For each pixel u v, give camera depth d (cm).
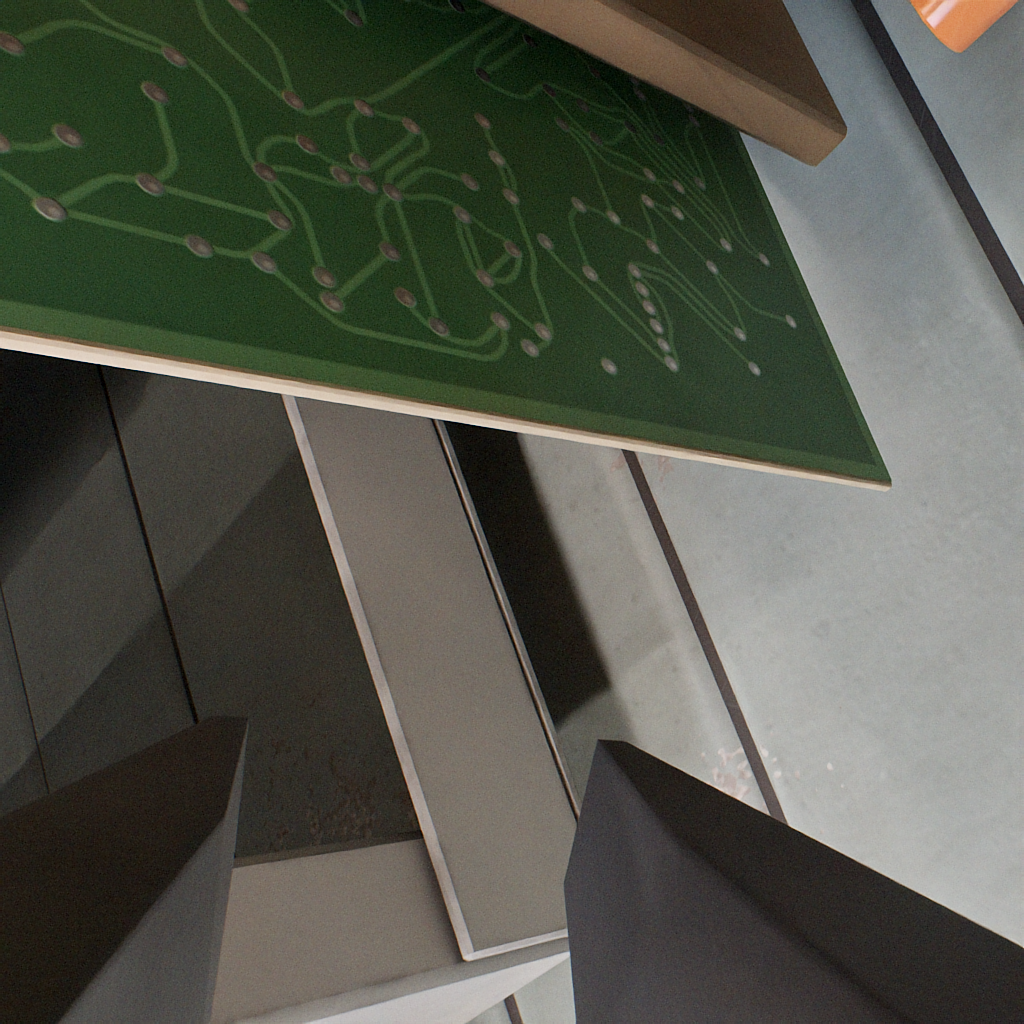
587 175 14.4
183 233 9.6
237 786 5.7
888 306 24.2
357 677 33.5
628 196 14.9
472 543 26.2
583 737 28.7
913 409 23.8
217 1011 18.2
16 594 44.5
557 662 29.2
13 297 8.3
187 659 38.2
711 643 26.9
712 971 5.0
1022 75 22.7
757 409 14.8
